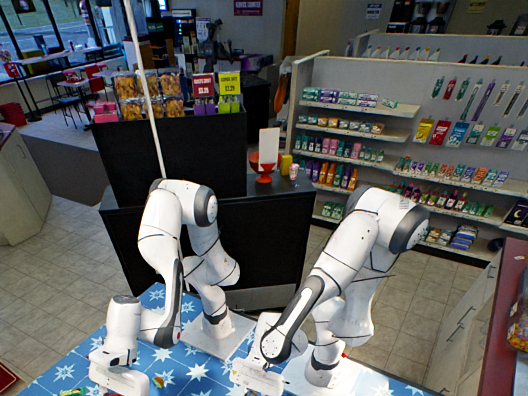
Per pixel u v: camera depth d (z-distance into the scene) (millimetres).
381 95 2818
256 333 879
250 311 2834
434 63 2507
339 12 6061
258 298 2570
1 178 3291
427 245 3205
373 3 4924
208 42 5703
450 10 4422
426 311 2760
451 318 2335
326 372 1149
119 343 738
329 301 951
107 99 5984
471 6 4457
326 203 3521
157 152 1574
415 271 3124
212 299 1216
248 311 2683
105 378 815
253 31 5976
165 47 4308
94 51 7950
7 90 6630
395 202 643
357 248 648
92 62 7802
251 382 963
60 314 2893
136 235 1971
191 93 5132
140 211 1849
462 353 1715
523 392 1212
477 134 2571
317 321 1005
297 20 6528
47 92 7250
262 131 1709
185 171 1707
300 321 715
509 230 2781
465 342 1760
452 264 3177
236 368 969
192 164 1683
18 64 6447
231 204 1885
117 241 1988
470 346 1725
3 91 6581
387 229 660
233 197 1861
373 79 2769
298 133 3382
